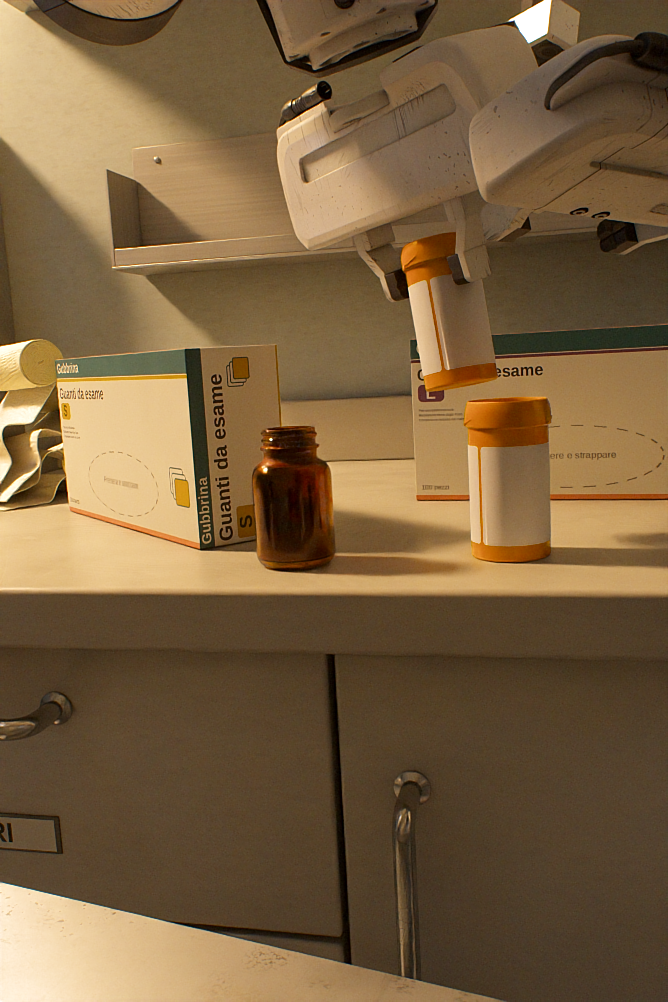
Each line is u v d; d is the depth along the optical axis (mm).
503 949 508
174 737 533
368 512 696
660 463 674
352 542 587
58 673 543
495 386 704
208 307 1068
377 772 508
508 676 483
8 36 1070
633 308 966
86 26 531
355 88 993
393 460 1026
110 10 515
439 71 466
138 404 635
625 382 674
